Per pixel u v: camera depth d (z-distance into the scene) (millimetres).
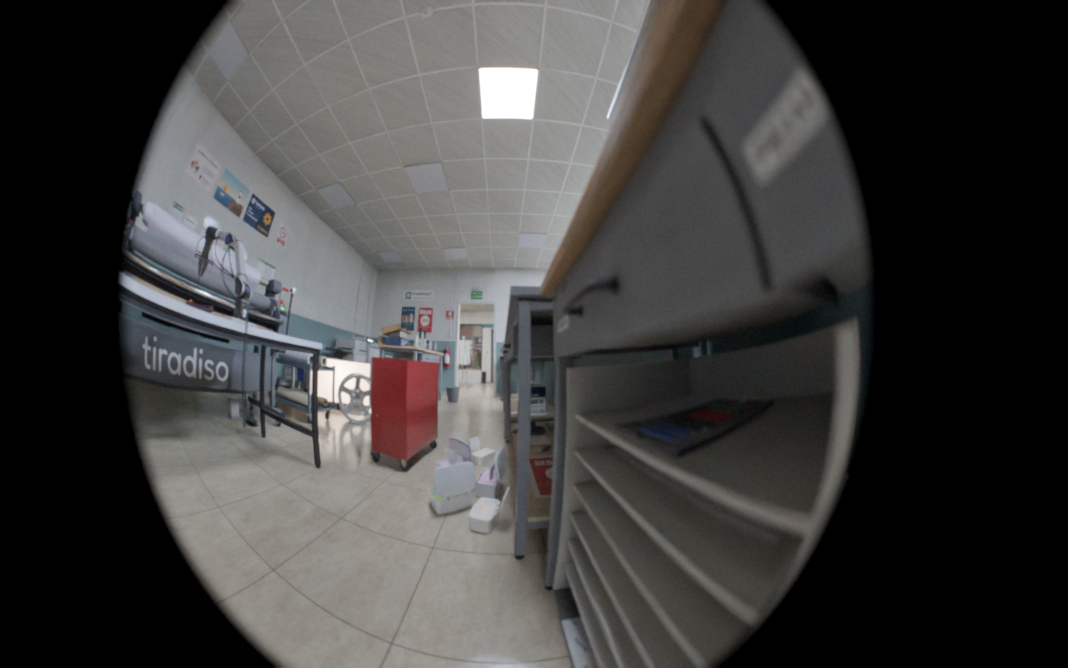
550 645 218
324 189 2818
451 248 5082
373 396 1360
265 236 2199
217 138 800
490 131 2310
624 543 235
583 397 533
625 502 246
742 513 98
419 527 730
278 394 1700
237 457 565
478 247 5086
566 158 2636
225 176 1171
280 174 2196
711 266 104
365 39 1055
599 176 235
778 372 206
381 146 2346
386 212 3700
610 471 358
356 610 240
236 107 814
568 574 384
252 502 382
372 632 191
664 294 160
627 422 354
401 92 1710
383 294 6041
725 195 83
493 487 1040
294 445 1099
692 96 92
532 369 5590
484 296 5978
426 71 1539
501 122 2188
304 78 1128
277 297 2578
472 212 3863
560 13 995
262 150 1641
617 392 532
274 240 2413
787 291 55
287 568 235
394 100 1782
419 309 5935
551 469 1008
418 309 5937
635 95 130
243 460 585
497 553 619
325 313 3906
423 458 1521
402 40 1182
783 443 81
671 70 91
